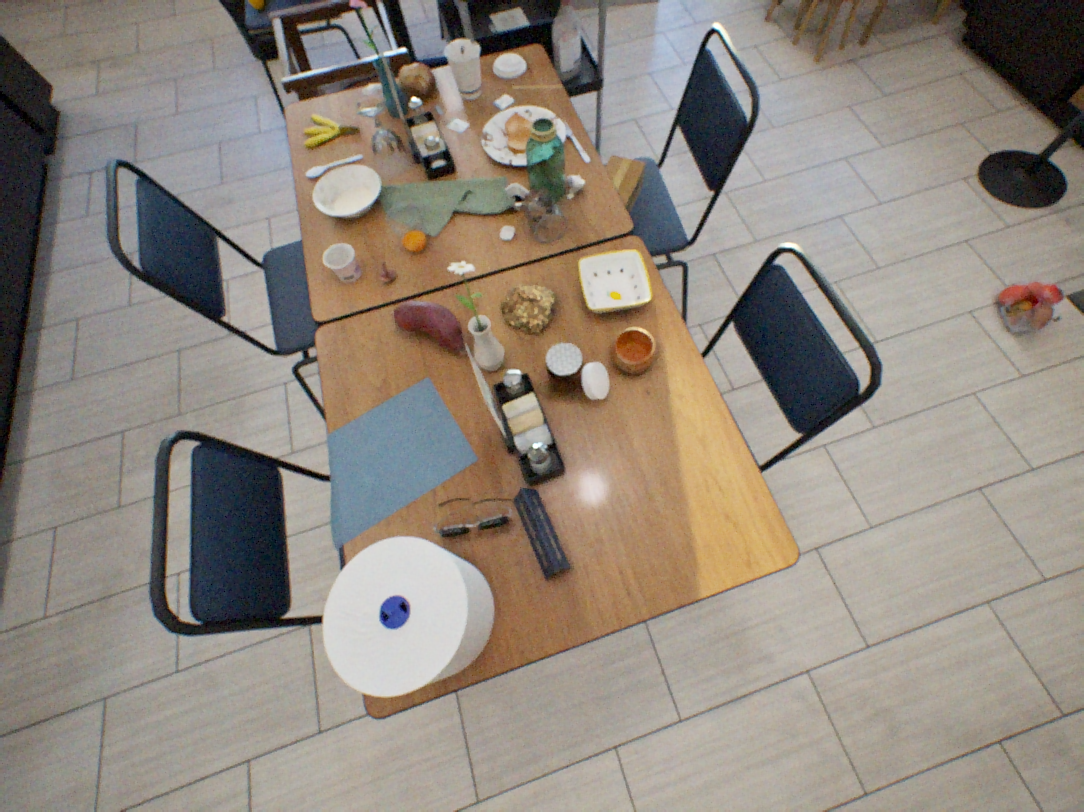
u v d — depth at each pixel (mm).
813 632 1460
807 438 1062
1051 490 1603
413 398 991
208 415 1830
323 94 1783
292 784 1360
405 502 906
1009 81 2378
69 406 1868
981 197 2110
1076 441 1665
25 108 2270
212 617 820
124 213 2266
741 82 2476
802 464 1668
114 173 1127
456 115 1335
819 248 2035
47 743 1427
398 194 1218
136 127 2505
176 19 2874
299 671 1471
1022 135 2245
